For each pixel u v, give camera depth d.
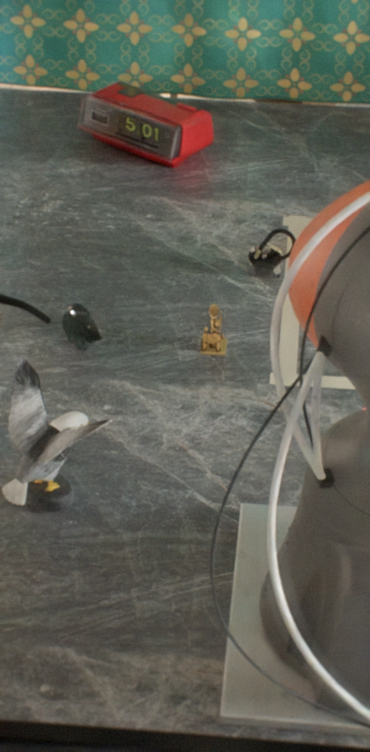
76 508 1.776
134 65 2.549
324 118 2.518
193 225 2.258
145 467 1.834
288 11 2.486
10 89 2.582
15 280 2.140
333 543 1.504
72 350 2.014
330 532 1.503
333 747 1.519
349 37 2.496
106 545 1.729
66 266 2.169
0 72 2.584
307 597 1.553
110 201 2.308
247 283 2.142
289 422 1.401
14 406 1.760
